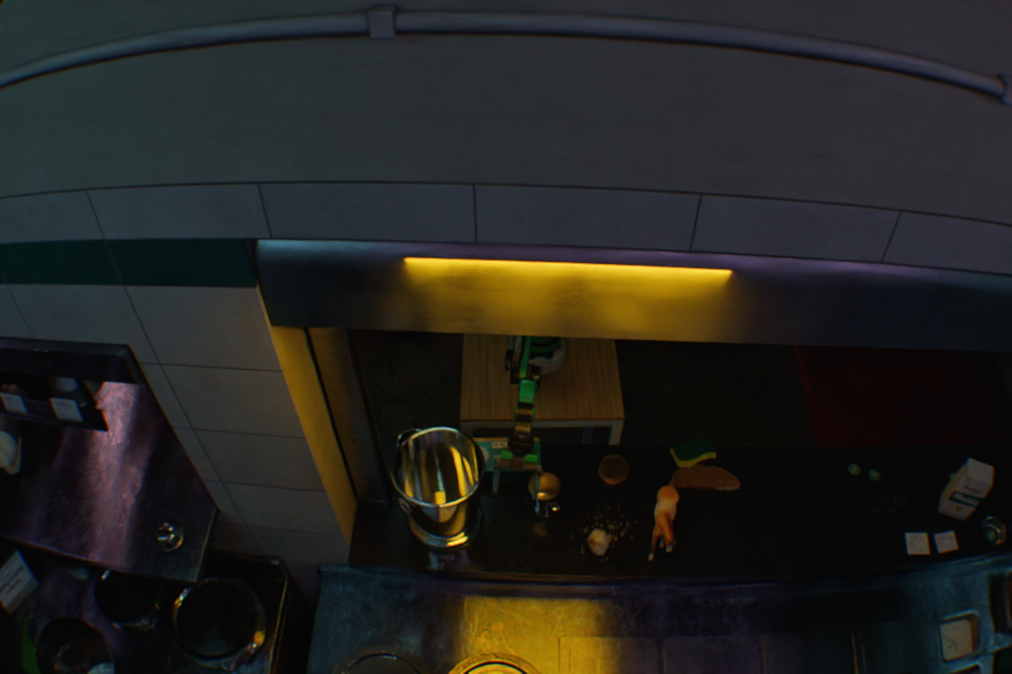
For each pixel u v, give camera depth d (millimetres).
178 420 1400
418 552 1751
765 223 992
